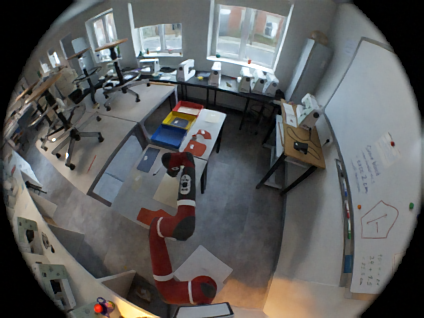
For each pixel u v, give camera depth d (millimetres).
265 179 1617
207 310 395
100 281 586
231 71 2170
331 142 1017
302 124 1286
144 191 999
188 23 1566
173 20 1570
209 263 1319
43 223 638
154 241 568
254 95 1889
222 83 2018
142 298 946
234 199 1783
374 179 475
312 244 897
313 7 803
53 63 2405
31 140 2024
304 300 591
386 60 282
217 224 1592
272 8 1092
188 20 1519
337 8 601
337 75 968
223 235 1523
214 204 1729
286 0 896
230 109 2827
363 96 601
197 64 2214
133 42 1949
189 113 1515
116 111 1126
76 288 451
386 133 404
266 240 1501
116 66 969
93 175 751
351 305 238
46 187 1462
